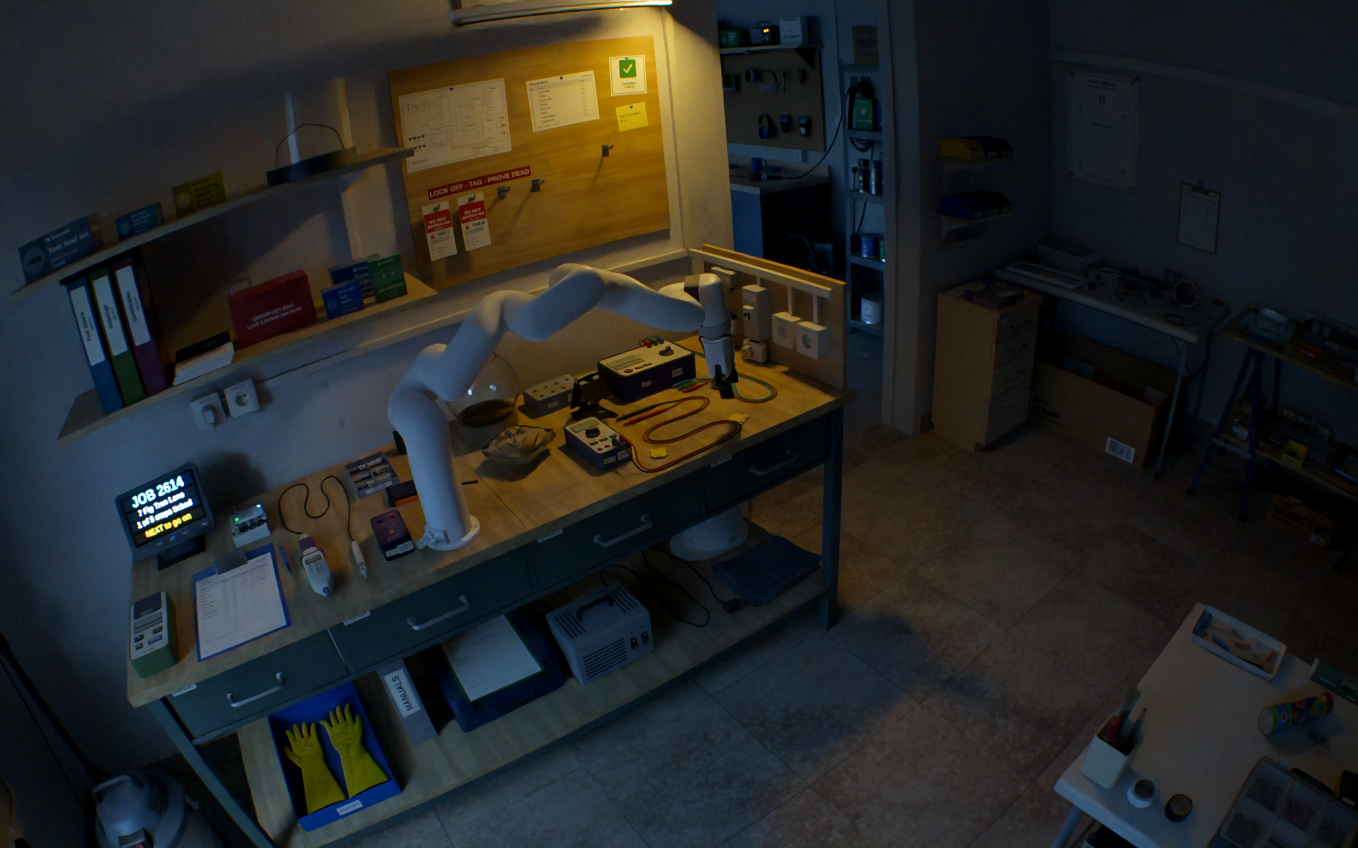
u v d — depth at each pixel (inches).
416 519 63.63
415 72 64.70
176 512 59.64
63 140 45.29
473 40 67.06
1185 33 96.36
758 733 81.30
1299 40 76.86
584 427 72.33
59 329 51.70
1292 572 88.30
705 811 72.34
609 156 81.24
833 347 77.57
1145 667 80.09
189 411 63.74
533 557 64.04
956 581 100.52
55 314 50.93
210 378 53.35
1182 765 38.49
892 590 100.57
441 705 77.54
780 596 90.25
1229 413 107.65
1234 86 91.93
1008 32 113.71
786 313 81.33
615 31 75.52
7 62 37.56
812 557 93.29
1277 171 92.70
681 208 89.46
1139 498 111.84
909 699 83.03
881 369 163.81
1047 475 121.16
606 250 86.36
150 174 52.79
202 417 63.34
